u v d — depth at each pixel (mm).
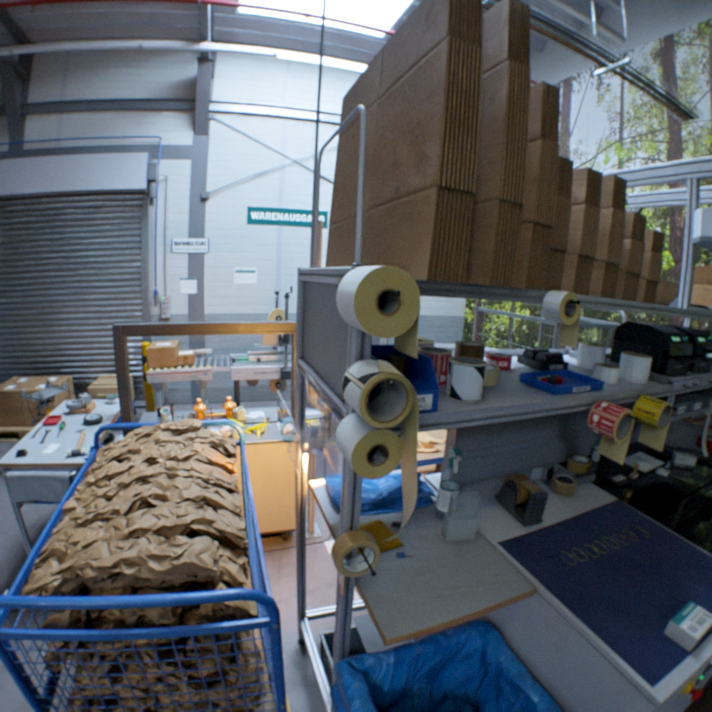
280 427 2489
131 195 4190
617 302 1004
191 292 4788
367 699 793
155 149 4219
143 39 3779
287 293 3799
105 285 4340
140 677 791
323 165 4915
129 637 691
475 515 1237
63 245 4063
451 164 661
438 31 622
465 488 1417
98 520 940
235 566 893
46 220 3915
